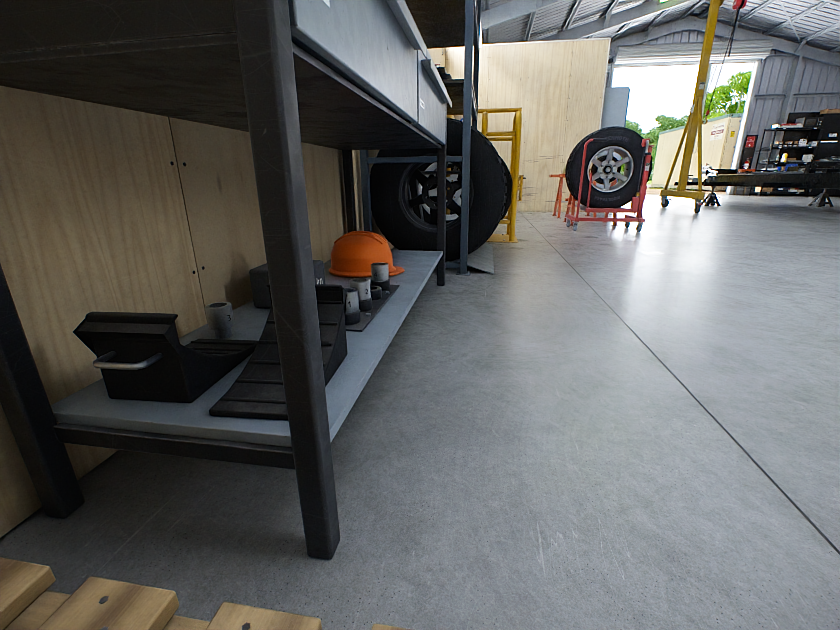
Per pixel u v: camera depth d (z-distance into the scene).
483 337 1.365
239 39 0.364
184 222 0.949
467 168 2.075
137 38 0.416
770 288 1.927
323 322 0.753
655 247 3.082
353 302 0.947
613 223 4.476
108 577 0.544
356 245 1.426
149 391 0.636
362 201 2.217
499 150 6.270
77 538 0.604
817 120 10.573
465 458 0.775
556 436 0.838
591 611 0.496
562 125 6.019
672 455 0.775
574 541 0.594
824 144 11.086
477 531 0.614
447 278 2.178
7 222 0.592
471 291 1.923
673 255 2.761
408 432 0.857
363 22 0.601
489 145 2.109
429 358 1.210
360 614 0.496
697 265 2.443
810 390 1.003
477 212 2.224
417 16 2.309
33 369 0.583
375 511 0.653
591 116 5.920
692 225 4.473
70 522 0.633
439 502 0.670
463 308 1.672
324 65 0.516
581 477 0.722
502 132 3.131
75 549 0.586
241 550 0.585
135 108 0.744
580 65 5.735
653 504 0.659
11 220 0.597
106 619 0.349
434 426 0.877
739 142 11.502
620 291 1.899
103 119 0.735
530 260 2.633
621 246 3.138
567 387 1.034
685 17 10.849
